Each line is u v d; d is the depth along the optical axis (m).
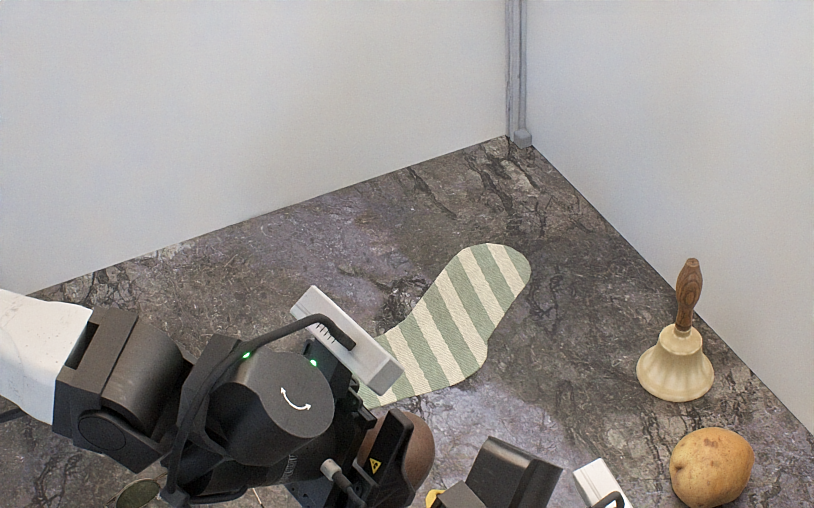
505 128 1.501
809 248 1.006
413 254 1.335
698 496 1.000
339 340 0.722
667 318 1.232
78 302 1.304
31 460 1.126
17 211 1.246
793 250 1.031
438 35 1.361
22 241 1.272
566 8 1.279
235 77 1.271
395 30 1.329
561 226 1.359
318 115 1.354
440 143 1.467
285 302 1.285
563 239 1.341
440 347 1.215
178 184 1.324
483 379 1.181
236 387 0.655
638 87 1.193
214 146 1.315
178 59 1.224
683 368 1.130
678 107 1.134
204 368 0.677
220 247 1.364
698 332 1.140
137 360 0.690
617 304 1.253
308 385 0.685
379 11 1.303
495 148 1.485
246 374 0.658
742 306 1.144
